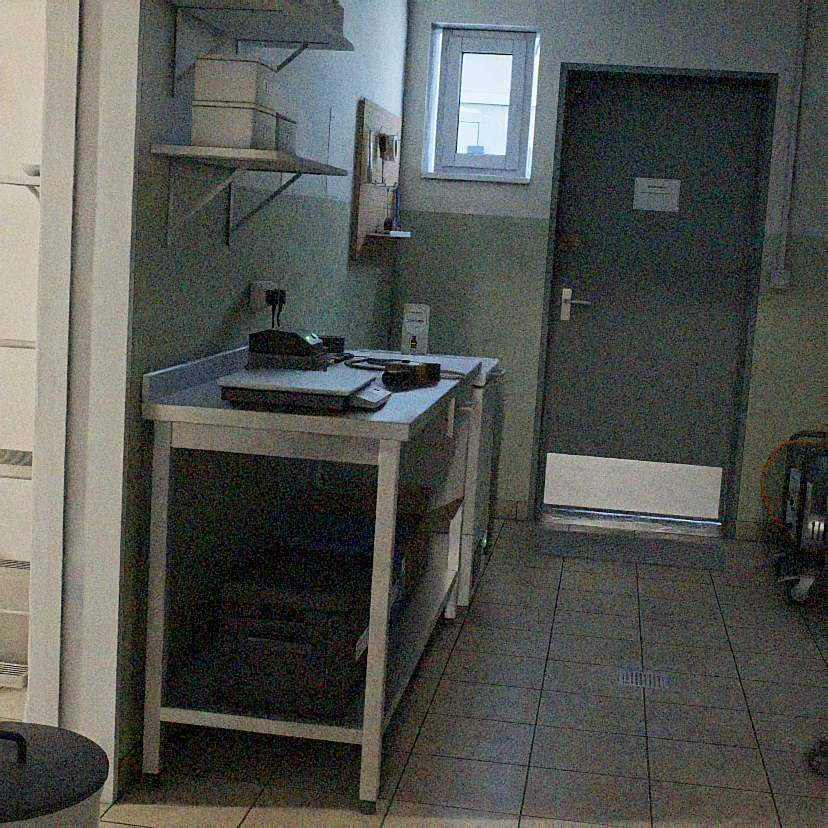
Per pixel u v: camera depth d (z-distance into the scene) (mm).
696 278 6444
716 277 6430
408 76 6212
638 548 5927
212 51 3037
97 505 2957
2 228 3759
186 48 3123
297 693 3115
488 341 6311
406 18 6110
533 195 6198
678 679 4180
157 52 2933
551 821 3099
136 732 3167
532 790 3268
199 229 3336
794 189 6028
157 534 3057
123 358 2906
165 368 3143
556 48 6101
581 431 6615
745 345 6214
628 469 6603
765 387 6154
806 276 6067
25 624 3898
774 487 6204
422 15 6169
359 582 3201
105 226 2875
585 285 6524
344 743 3493
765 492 6213
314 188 4556
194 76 2933
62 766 1787
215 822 2984
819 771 3471
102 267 2888
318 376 3249
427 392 3512
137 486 3039
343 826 3006
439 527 4650
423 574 4467
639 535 6223
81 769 1787
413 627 3862
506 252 6248
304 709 3116
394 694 3294
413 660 3570
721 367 6479
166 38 2983
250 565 3279
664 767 3463
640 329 6513
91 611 2990
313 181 4533
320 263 4743
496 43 6276
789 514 5423
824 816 3213
